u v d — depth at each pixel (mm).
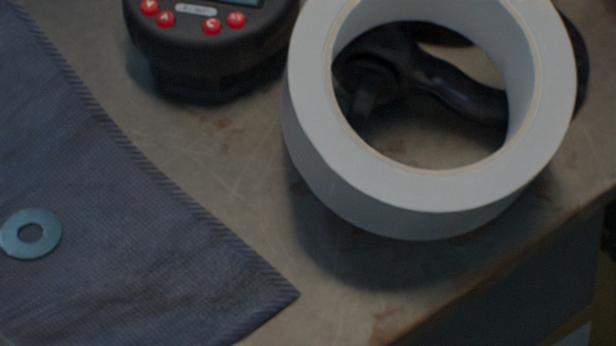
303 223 617
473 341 741
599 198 618
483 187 564
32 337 585
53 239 614
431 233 595
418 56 632
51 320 591
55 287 601
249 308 588
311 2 577
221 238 612
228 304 591
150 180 633
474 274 596
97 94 669
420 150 637
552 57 579
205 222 616
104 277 603
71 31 695
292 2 649
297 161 602
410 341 588
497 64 624
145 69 677
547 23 582
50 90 668
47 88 669
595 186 620
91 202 628
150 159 643
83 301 596
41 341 584
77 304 595
